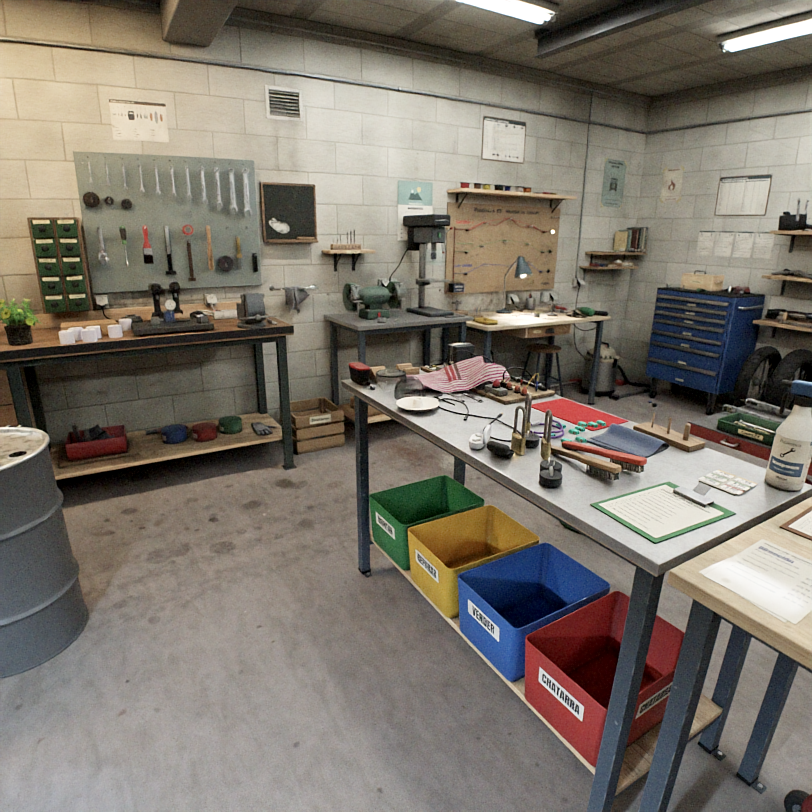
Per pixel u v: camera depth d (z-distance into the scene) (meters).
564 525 2.666
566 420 1.619
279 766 1.427
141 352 2.698
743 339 4.193
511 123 4.119
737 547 0.956
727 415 2.497
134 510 2.774
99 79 2.748
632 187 4.992
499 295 4.536
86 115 2.766
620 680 1.076
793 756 1.436
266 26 3.080
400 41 3.507
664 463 1.320
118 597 2.098
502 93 4.009
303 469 3.296
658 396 4.882
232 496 2.944
